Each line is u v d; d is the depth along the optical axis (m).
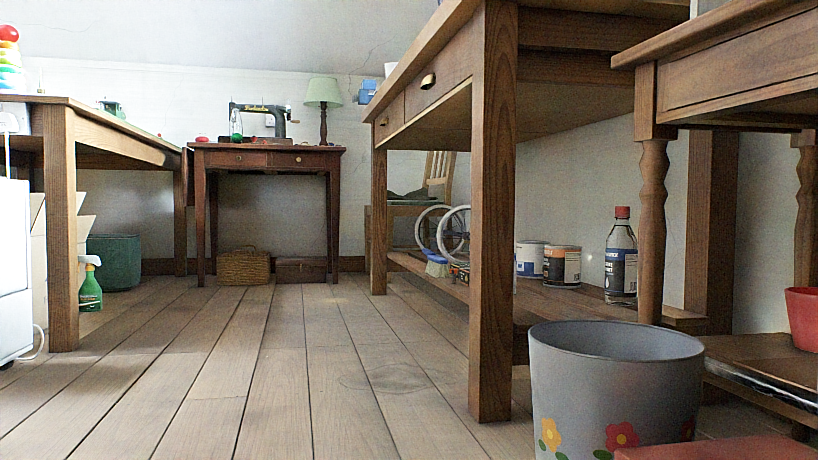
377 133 2.410
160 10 2.930
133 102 3.139
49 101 1.479
